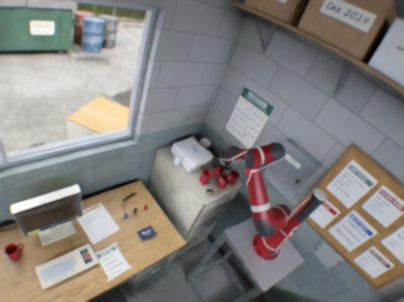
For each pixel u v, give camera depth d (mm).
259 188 1133
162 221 1696
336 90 1183
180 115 1831
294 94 1418
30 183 1261
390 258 1115
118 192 1768
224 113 1915
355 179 1223
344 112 1208
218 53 1627
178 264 2165
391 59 732
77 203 1308
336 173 1307
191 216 1739
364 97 1105
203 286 2057
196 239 2100
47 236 1286
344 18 819
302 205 1057
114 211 1625
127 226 1567
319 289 1551
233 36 1602
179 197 1805
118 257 1370
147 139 1760
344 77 1156
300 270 1660
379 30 771
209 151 1966
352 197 1254
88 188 1667
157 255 1471
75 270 1192
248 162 1154
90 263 1258
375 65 784
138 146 1743
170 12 1157
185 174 1763
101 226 1496
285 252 1451
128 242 1475
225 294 2050
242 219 2037
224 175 1776
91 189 1698
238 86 1740
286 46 1374
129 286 1586
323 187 1390
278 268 1337
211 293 2022
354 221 1266
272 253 1362
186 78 1593
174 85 1563
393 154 1047
